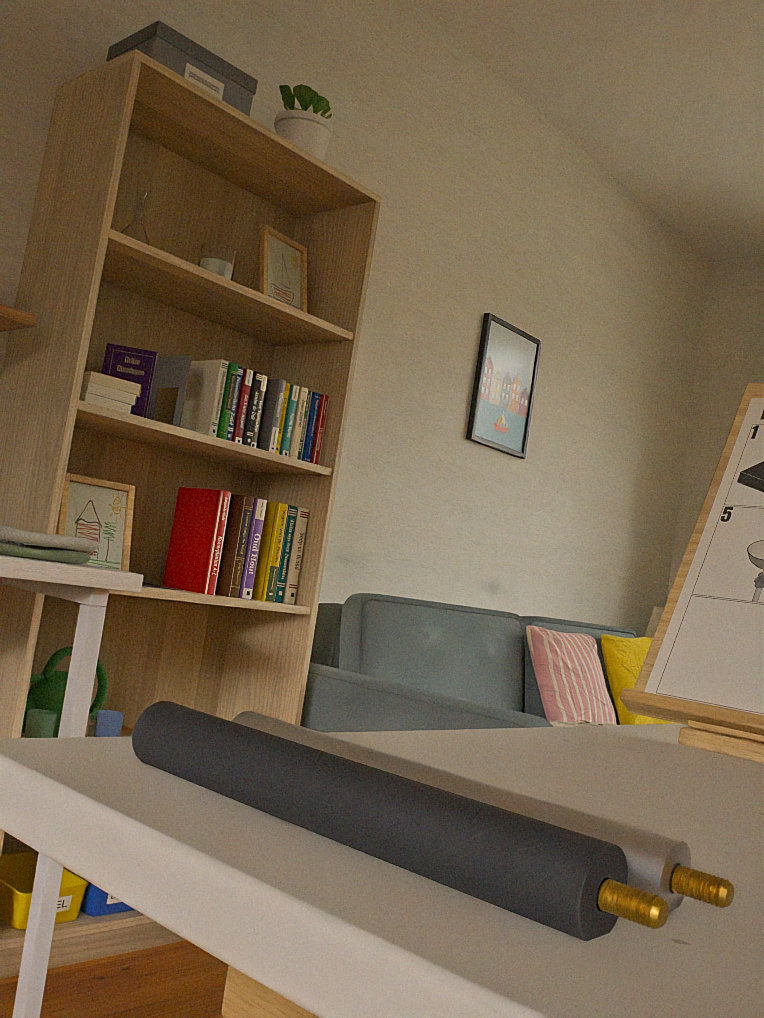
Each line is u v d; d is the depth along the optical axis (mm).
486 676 2885
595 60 3057
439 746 506
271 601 2277
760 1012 205
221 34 2374
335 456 2343
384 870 271
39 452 1848
